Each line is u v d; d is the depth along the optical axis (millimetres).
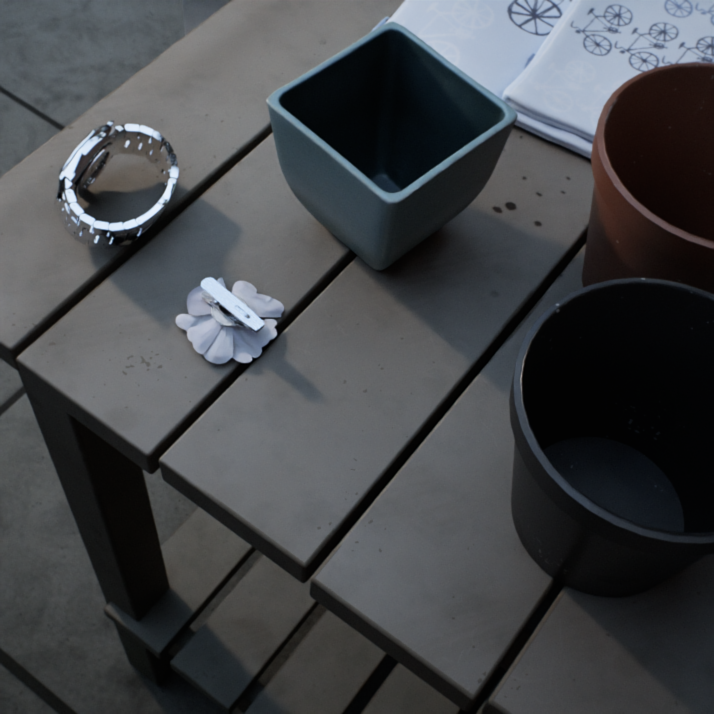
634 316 460
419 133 578
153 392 525
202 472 503
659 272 495
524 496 451
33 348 535
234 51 659
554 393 485
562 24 668
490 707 457
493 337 555
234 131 622
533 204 606
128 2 1786
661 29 673
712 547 391
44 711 1161
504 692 456
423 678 475
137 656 1126
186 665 981
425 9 671
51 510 1287
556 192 612
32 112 1639
